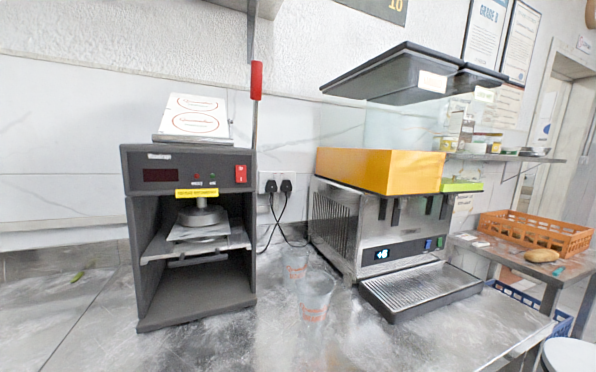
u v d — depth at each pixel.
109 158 0.624
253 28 0.640
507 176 1.544
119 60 0.591
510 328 0.504
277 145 0.818
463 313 0.545
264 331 0.462
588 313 1.214
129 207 0.395
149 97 0.634
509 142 1.466
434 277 0.637
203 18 0.648
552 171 2.078
